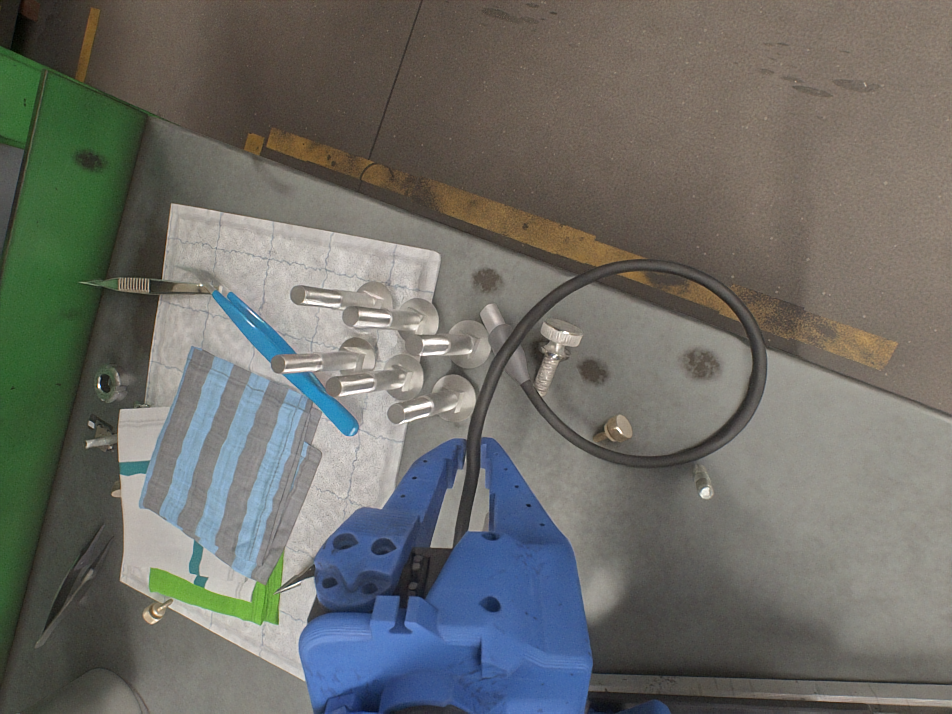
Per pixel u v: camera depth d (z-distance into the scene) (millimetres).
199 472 312
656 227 1054
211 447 310
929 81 891
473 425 190
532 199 1143
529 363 254
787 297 976
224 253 317
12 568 383
